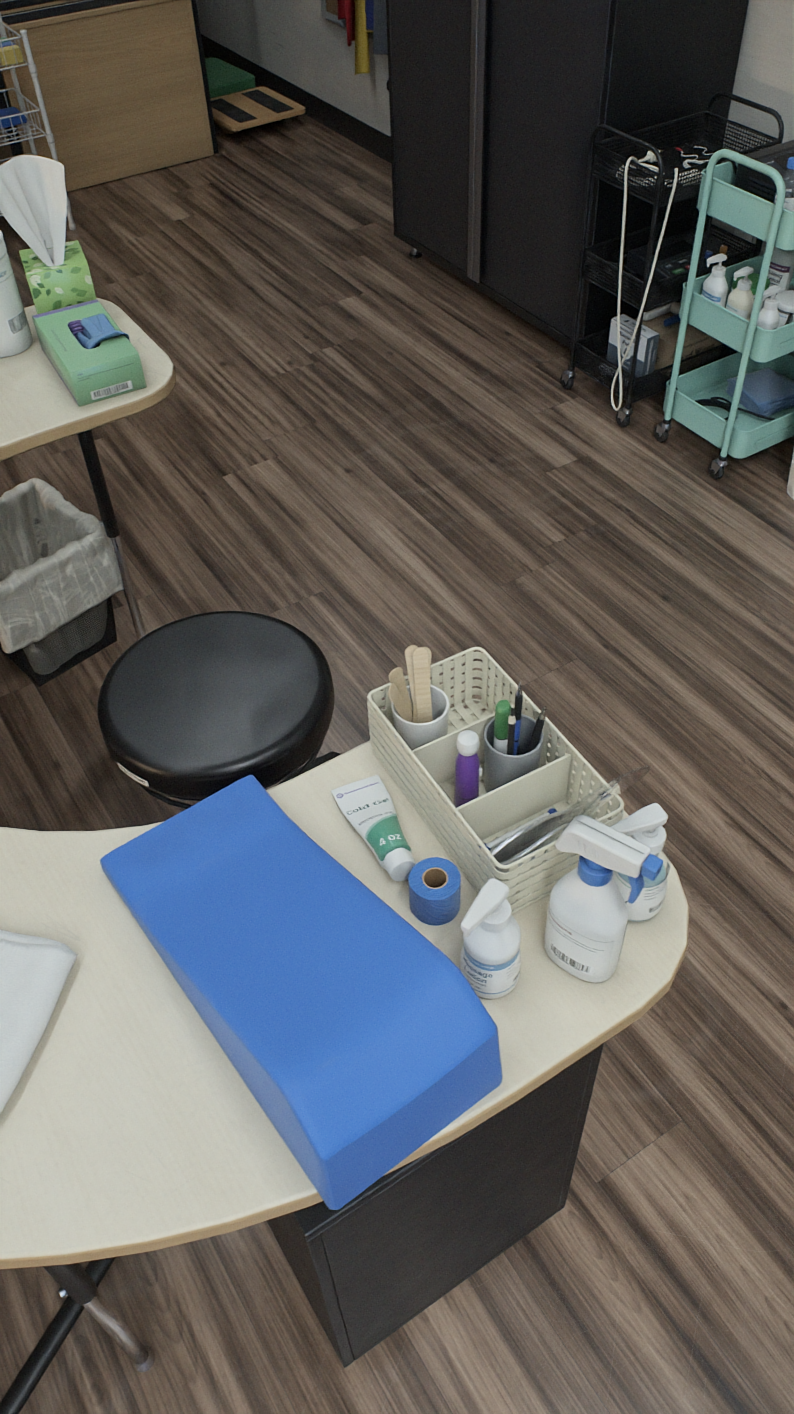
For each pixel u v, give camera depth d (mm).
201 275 3856
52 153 3950
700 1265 1579
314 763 2103
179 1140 987
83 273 1976
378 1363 1504
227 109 4806
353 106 4611
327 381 3328
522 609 2579
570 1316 1538
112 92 4269
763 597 2586
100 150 4377
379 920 1028
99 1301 1288
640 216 3039
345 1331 1331
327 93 4746
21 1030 1038
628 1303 1548
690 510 2829
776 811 2145
